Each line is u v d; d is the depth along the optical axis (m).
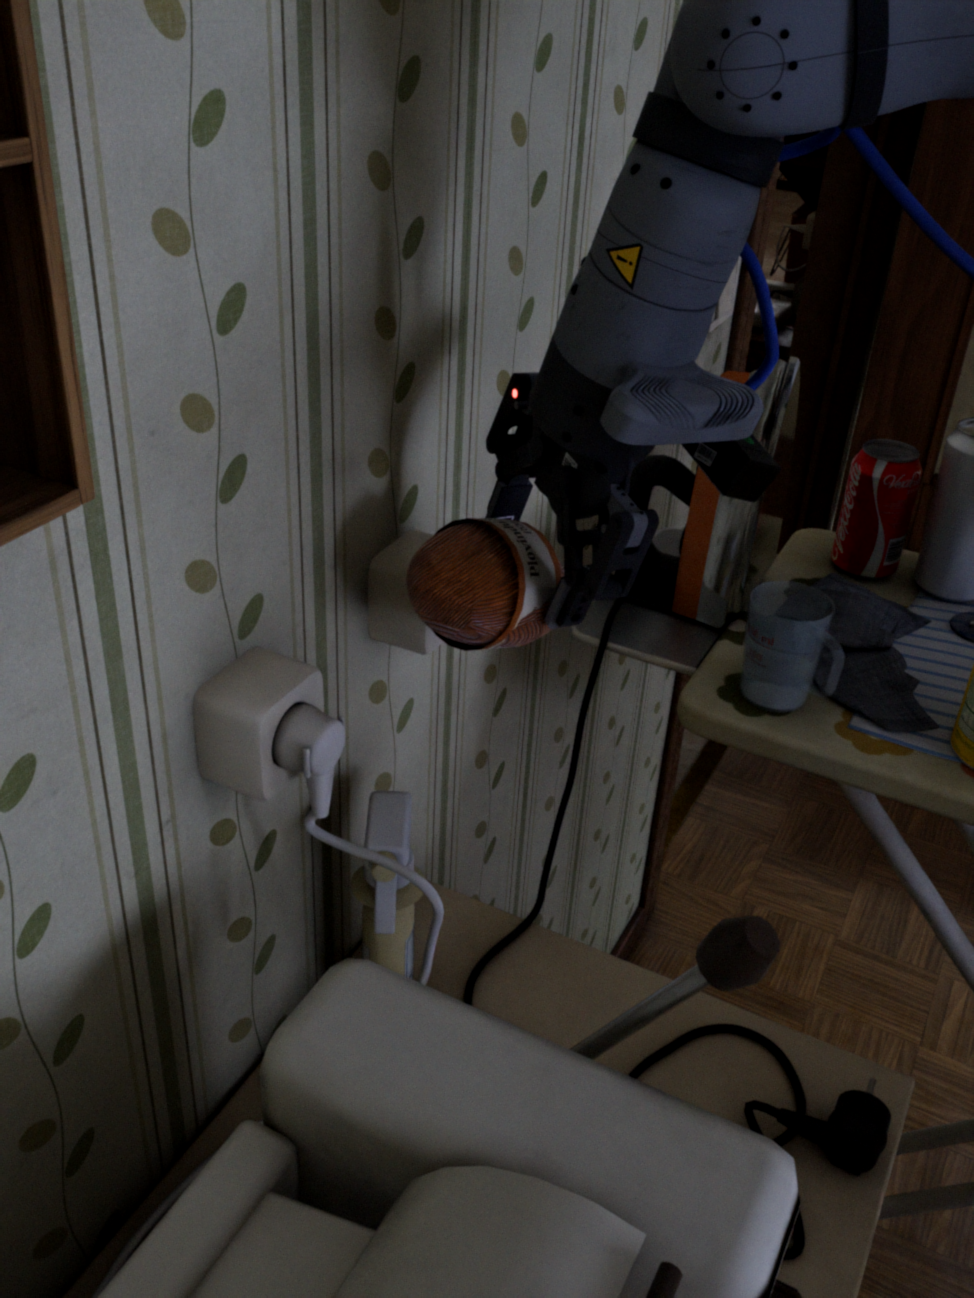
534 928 0.987
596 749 1.439
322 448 0.714
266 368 0.643
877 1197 0.798
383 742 0.906
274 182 0.604
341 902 0.921
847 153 2.134
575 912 1.575
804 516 2.469
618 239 0.583
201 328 0.587
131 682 0.617
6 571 0.519
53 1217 0.695
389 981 0.628
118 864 0.652
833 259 2.226
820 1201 0.793
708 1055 0.888
